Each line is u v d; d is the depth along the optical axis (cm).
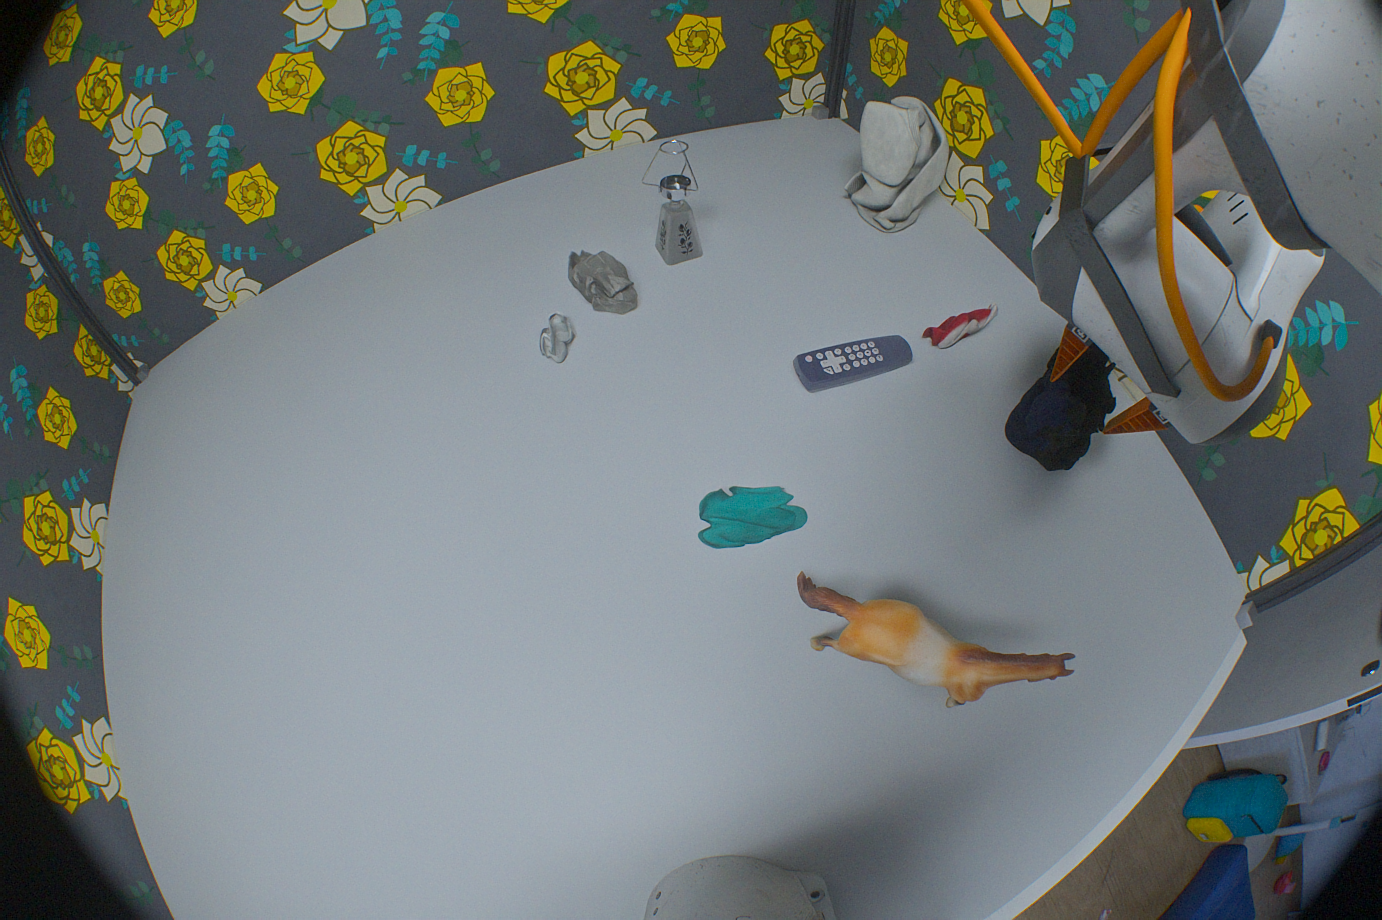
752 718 39.2
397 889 24.8
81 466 35.3
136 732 22.3
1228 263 16.9
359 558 45.4
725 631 43.8
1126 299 18.1
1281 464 33.9
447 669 40.0
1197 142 8.7
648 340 62.6
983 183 73.1
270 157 54.2
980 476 52.6
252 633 38.0
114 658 27.4
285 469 50.8
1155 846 65.7
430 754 34.8
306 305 68.1
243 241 61.4
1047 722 36.5
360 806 29.8
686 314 65.1
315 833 26.1
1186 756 82.5
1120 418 42.7
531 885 28.3
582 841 31.7
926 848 30.7
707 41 78.1
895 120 60.3
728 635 43.6
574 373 59.7
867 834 32.2
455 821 31.1
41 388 24.4
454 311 65.8
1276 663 49.3
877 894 28.2
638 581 46.3
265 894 17.3
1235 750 68.4
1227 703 56.5
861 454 54.2
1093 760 33.0
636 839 32.2
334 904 20.8
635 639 43.2
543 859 30.2
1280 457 34.0
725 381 59.3
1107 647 40.1
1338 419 23.8
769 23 78.7
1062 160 56.1
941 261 73.0
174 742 25.1
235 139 47.0
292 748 31.5
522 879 28.5
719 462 53.5
